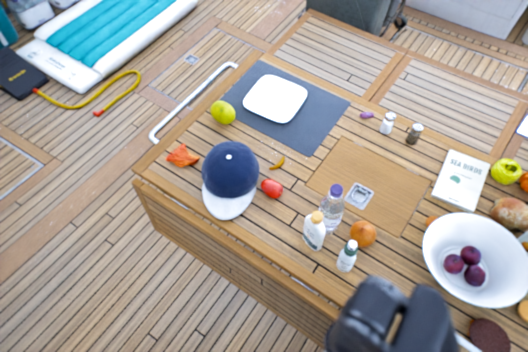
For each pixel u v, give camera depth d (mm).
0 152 2332
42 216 2128
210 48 2788
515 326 1143
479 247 1222
